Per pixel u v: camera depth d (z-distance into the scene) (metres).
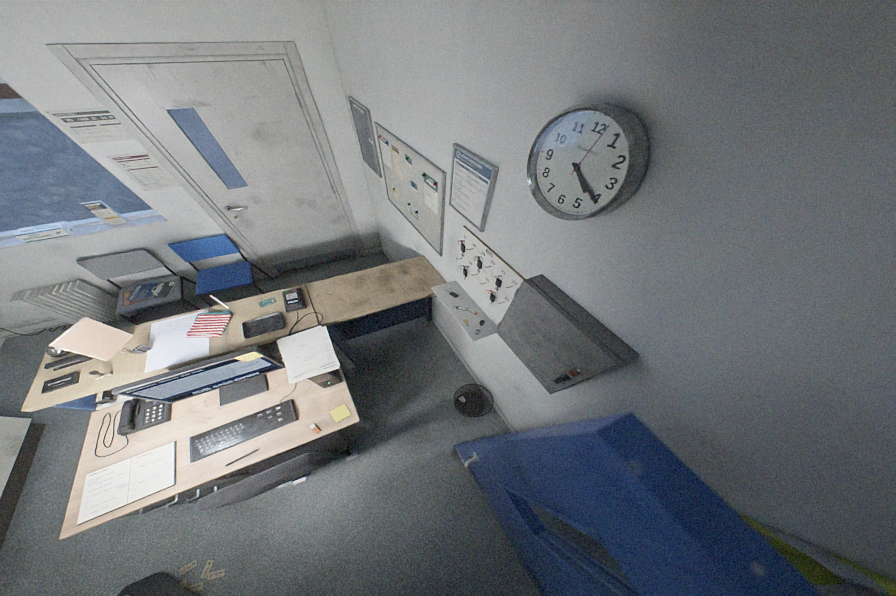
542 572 0.938
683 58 0.373
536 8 0.511
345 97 1.835
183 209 2.046
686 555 0.208
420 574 1.449
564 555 0.605
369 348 2.377
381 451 1.838
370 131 1.653
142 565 1.449
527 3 0.522
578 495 0.339
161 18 1.302
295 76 1.652
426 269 1.760
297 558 1.480
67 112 1.433
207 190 2.002
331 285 1.644
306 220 2.531
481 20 0.629
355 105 1.683
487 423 1.975
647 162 0.465
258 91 1.654
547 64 0.540
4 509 1.555
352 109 1.775
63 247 1.952
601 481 0.271
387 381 2.175
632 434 0.238
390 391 2.120
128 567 1.443
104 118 1.502
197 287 2.274
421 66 0.915
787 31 0.295
